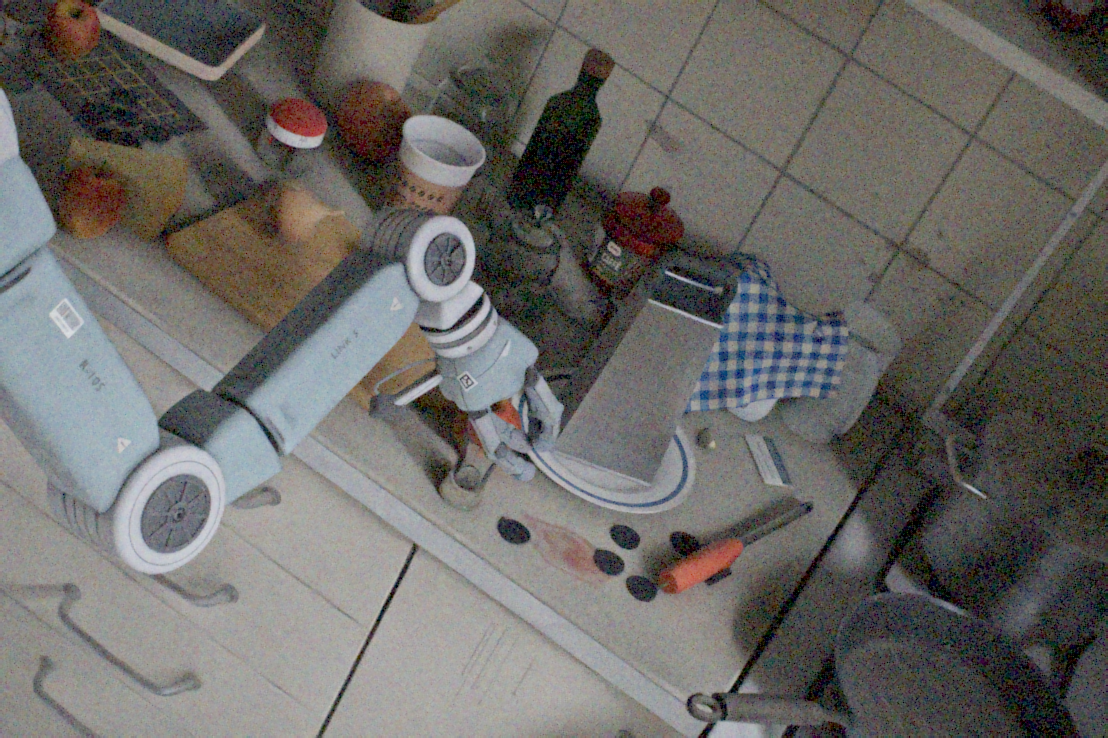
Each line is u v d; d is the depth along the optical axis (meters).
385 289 1.295
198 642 1.762
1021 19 1.452
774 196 1.920
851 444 1.870
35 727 1.947
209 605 1.687
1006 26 1.425
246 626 1.720
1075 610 1.645
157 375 1.629
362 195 1.853
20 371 1.058
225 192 1.759
